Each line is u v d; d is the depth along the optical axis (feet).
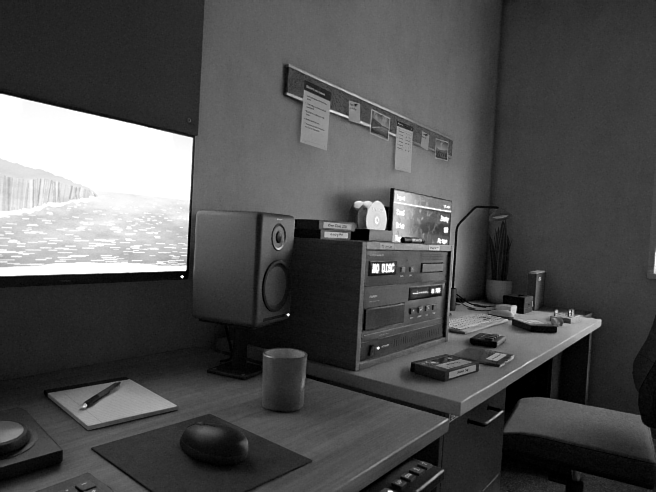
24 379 3.201
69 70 3.482
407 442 2.546
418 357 4.398
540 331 6.009
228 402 2.987
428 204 6.999
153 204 3.413
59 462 2.103
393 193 6.224
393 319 4.264
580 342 7.546
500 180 10.294
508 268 10.170
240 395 3.125
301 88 5.474
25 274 2.799
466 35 8.966
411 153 7.522
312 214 5.816
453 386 3.576
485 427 4.027
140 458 2.189
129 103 3.850
